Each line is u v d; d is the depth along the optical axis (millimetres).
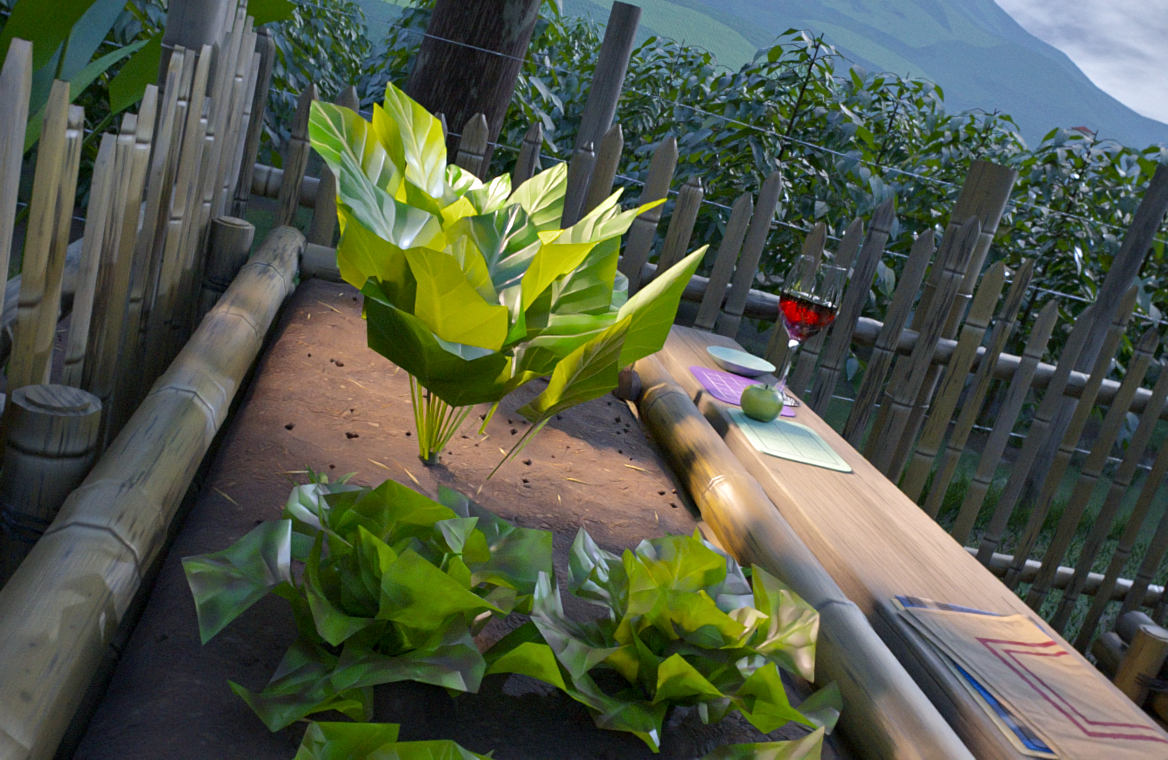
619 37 3284
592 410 1442
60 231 896
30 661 571
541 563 779
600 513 1084
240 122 1810
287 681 637
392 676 575
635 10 3268
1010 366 2300
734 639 726
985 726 787
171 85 1218
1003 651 912
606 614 867
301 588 673
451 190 1525
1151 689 2250
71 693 591
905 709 790
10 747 516
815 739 602
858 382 4553
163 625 717
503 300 1115
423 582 629
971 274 2285
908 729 771
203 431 973
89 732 623
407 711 666
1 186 737
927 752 745
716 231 4790
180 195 1424
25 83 733
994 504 3883
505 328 999
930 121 6944
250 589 664
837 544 1076
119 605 688
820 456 1368
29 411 826
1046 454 3965
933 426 2297
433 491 1031
